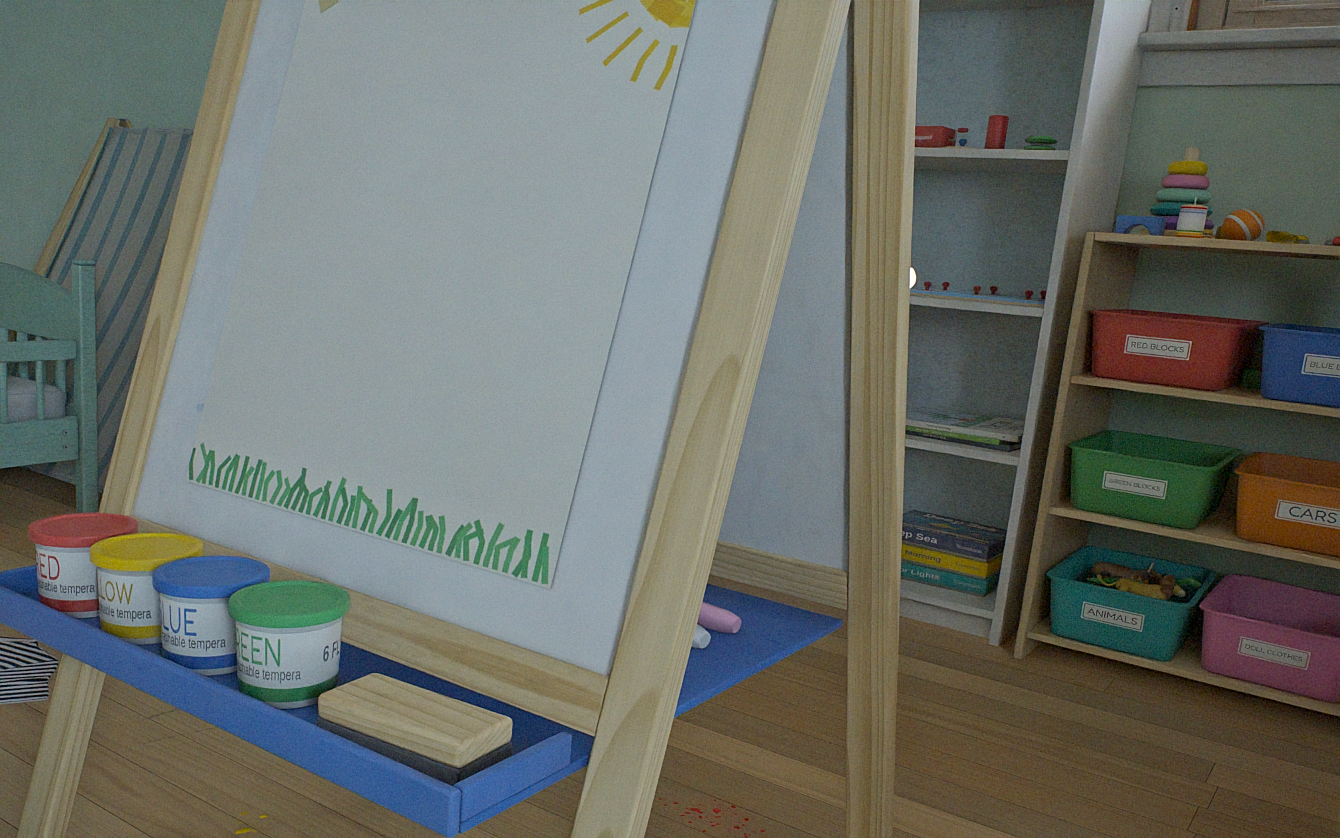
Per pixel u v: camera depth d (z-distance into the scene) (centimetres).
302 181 88.2
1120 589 199.1
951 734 167.6
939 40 228.5
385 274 81.9
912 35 74.2
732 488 97.5
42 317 244.2
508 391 74.3
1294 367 172.5
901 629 212.9
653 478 67.7
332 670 71.9
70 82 301.1
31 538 81.4
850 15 75.8
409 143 82.5
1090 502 193.0
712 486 64.8
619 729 65.8
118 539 81.3
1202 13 207.2
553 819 135.1
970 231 229.9
